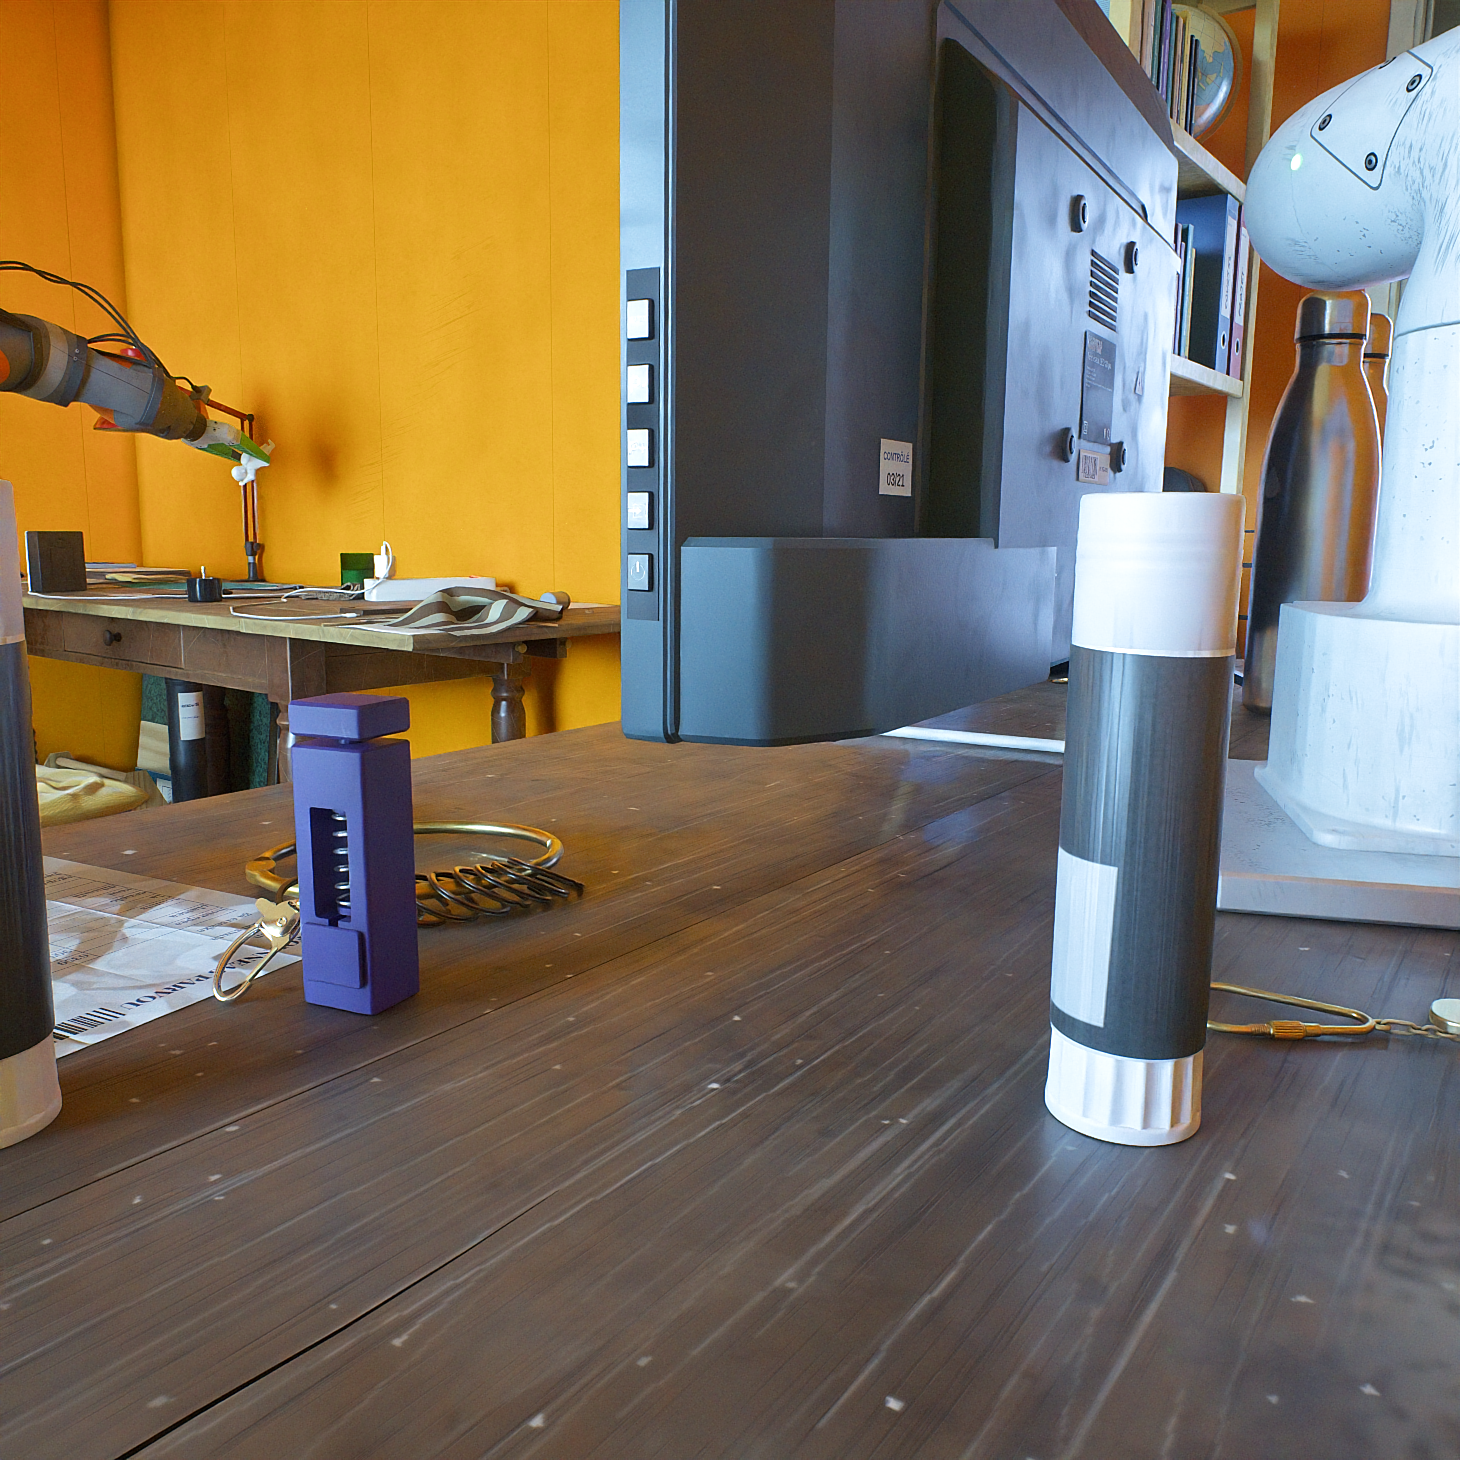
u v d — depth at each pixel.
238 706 3.108
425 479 2.637
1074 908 0.236
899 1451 0.156
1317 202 0.467
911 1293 0.188
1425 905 0.363
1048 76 0.572
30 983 0.230
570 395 2.359
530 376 2.416
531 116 2.333
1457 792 0.397
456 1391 0.166
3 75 2.970
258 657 2.022
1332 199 0.460
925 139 0.457
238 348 2.987
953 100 0.466
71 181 3.120
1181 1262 0.197
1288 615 0.484
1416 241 0.442
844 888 0.400
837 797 0.534
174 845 0.443
